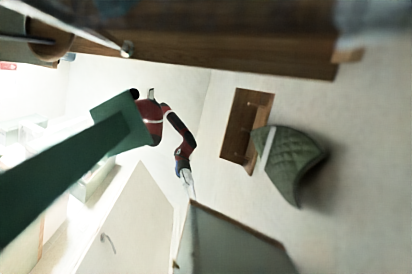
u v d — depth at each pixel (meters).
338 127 0.355
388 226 0.249
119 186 1.885
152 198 1.554
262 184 0.589
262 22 0.443
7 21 0.636
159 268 1.112
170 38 0.567
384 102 0.284
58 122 3.535
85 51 0.765
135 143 0.515
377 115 0.290
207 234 0.418
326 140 0.377
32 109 3.109
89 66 3.541
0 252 0.156
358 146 0.310
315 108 0.425
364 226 0.277
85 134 0.335
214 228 0.438
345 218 0.308
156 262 1.126
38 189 0.211
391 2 0.166
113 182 1.954
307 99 0.459
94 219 1.451
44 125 2.920
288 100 0.539
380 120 0.284
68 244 1.222
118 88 3.202
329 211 0.339
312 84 0.451
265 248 0.404
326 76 0.390
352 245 0.289
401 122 0.257
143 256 1.084
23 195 0.194
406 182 0.239
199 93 2.481
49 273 1.042
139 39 0.625
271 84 0.664
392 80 0.279
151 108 0.732
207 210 0.491
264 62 0.445
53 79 3.462
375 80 0.304
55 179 0.236
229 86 1.270
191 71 2.519
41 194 0.211
